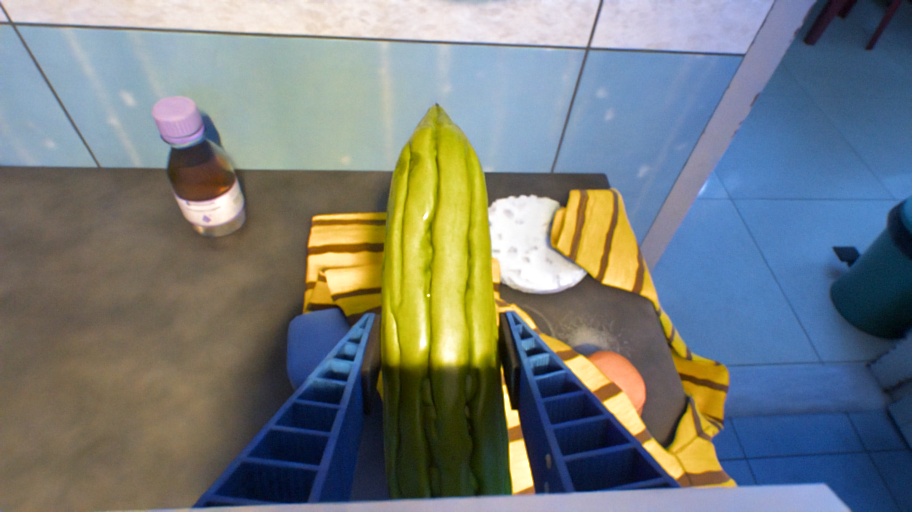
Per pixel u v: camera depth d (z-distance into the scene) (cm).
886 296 131.5
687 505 5.7
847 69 231.2
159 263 43.7
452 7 41.0
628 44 44.8
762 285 148.2
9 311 39.8
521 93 47.7
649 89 48.6
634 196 59.9
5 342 38.2
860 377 130.9
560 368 12.7
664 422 39.0
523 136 51.7
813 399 125.8
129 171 50.0
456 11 41.3
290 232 47.1
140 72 43.1
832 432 122.0
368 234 46.4
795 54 235.6
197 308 41.4
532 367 13.1
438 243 14.7
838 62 234.5
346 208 49.6
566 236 45.0
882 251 130.2
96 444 34.4
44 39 40.3
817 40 240.7
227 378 38.0
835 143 195.0
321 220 47.6
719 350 133.2
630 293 46.3
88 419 35.4
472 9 41.2
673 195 60.8
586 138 52.5
